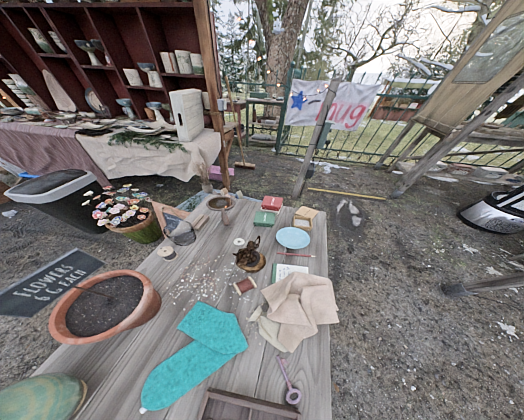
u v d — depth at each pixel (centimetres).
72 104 166.3
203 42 97.3
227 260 50.9
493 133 164.0
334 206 191.7
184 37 117.8
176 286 44.1
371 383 80.4
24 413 20.5
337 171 265.7
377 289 117.0
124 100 147.9
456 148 391.2
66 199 111.2
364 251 142.7
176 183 216.2
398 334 96.6
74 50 125.1
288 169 263.2
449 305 110.6
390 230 164.5
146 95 155.0
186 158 119.5
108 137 121.2
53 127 130.7
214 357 32.9
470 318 104.9
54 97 166.3
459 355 90.2
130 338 35.2
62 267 22.1
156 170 134.9
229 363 32.8
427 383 81.2
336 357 87.4
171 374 30.3
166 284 44.4
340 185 230.7
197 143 116.8
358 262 133.8
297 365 33.0
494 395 79.0
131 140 114.7
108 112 158.8
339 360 86.5
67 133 125.2
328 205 192.7
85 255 24.2
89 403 28.2
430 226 171.7
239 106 274.9
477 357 89.9
